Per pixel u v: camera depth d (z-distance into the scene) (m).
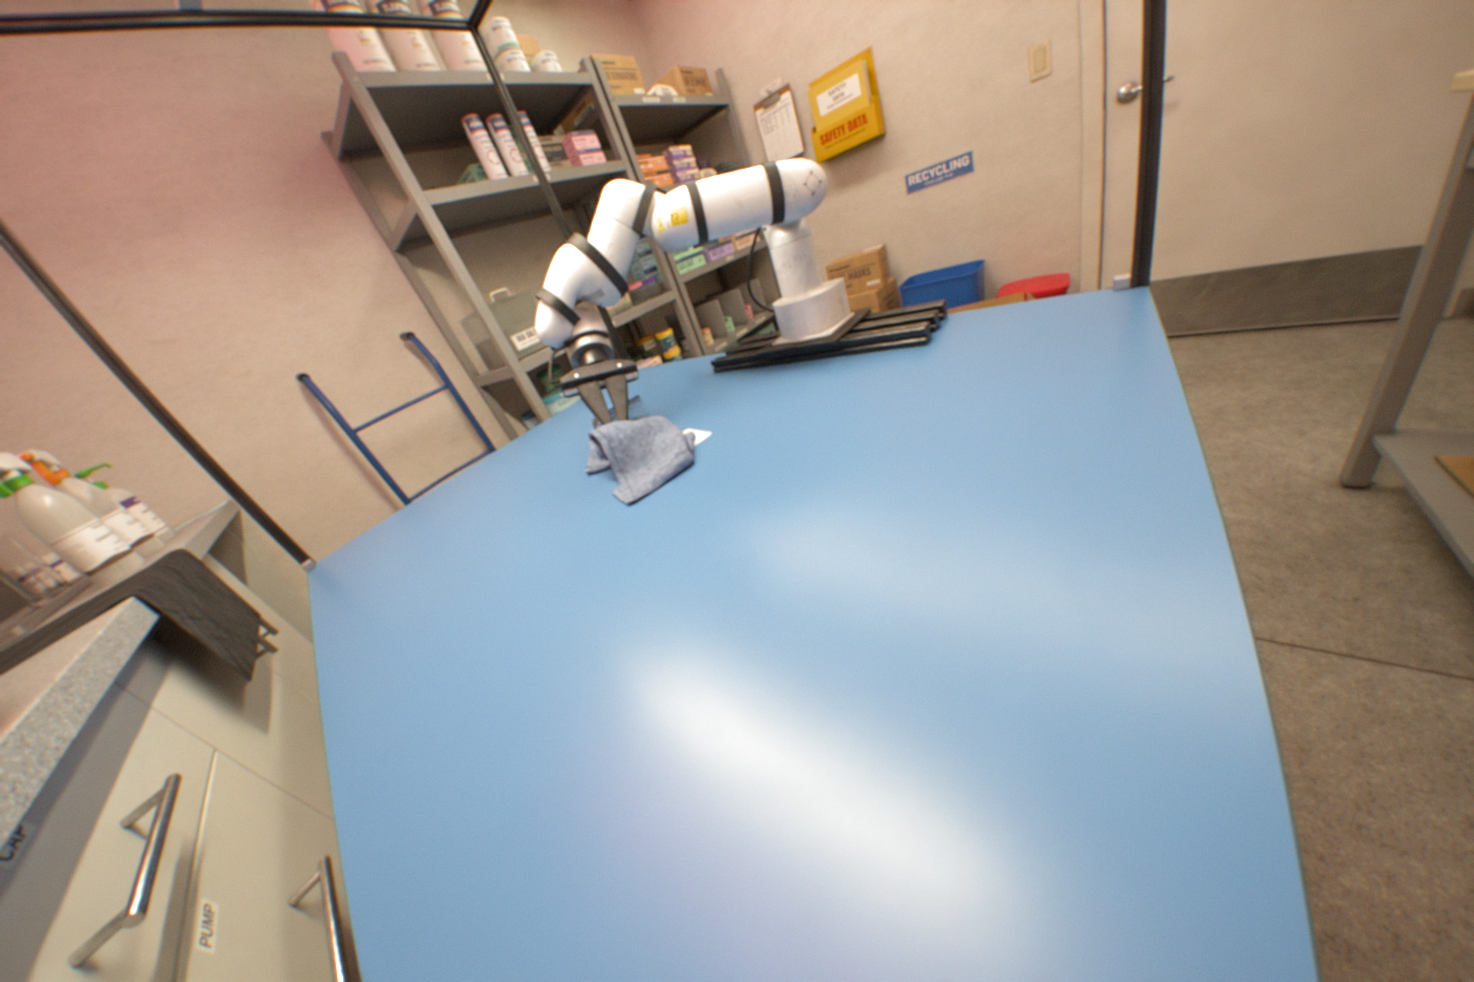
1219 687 0.168
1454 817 0.456
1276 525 0.880
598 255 0.637
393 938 0.197
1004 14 1.434
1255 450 1.067
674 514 0.469
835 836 0.177
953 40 1.559
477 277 1.698
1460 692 0.543
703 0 1.967
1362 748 0.548
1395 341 0.727
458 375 1.670
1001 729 0.188
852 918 0.153
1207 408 1.267
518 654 0.358
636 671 0.297
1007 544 0.275
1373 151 1.103
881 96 1.802
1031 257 1.822
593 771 0.243
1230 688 0.166
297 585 1.329
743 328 2.314
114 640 0.359
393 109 1.219
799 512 0.389
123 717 0.356
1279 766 0.140
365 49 1.062
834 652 0.255
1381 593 0.691
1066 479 0.304
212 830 0.348
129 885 0.251
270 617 0.888
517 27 1.726
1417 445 0.740
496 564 0.521
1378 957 0.402
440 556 0.609
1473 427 0.859
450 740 0.300
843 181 2.098
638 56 2.214
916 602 0.264
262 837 0.394
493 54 1.357
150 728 0.375
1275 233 1.337
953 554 0.285
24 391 0.891
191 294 1.106
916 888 0.153
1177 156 1.384
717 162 2.423
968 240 1.929
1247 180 1.311
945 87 1.659
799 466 0.461
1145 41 0.416
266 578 1.244
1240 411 1.203
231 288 1.169
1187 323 1.622
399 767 0.294
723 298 2.364
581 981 0.162
